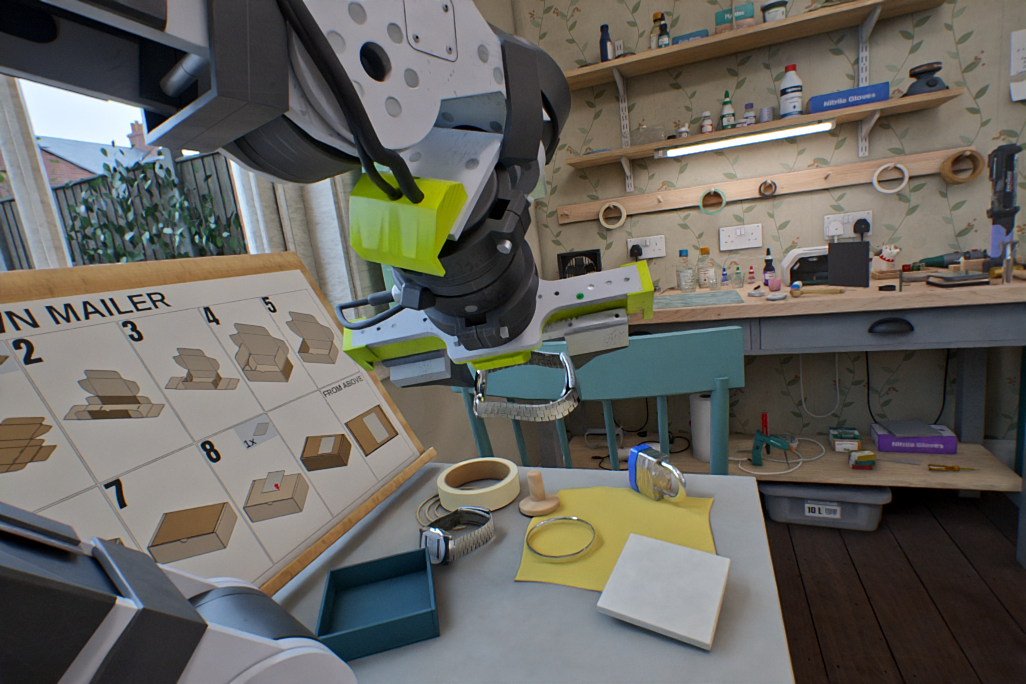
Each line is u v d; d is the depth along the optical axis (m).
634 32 1.935
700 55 1.805
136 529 0.393
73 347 0.424
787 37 1.730
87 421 0.404
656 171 2.015
